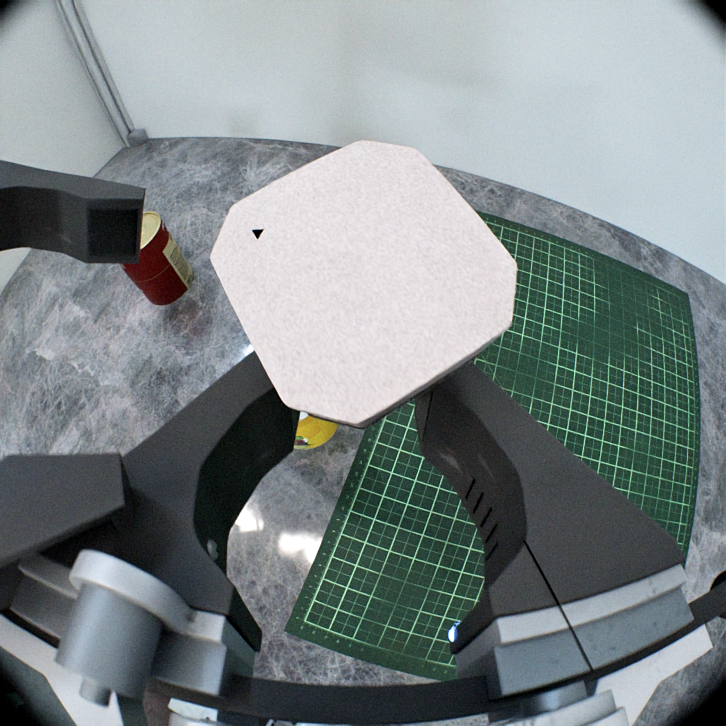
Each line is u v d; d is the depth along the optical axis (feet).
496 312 0.218
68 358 1.471
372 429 1.250
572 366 1.301
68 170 1.991
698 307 1.395
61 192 0.274
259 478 0.297
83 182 0.294
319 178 0.248
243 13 1.295
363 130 1.851
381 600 0.990
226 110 1.978
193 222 1.799
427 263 0.227
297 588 1.025
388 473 1.179
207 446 0.220
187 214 1.837
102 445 1.267
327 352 0.218
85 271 1.730
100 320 1.555
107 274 1.694
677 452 1.090
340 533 1.098
